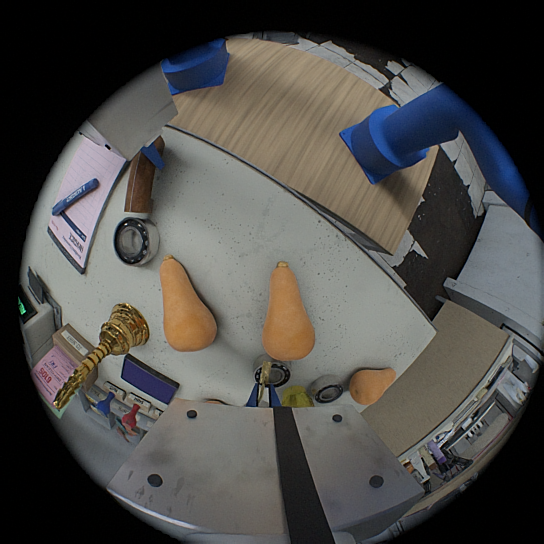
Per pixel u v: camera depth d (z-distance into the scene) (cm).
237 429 7.7
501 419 98.4
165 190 16.7
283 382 27.2
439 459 65.8
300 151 26.7
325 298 24.7
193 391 28.5
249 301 23.4
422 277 132.4
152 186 16.2
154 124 6.8
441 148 89.0
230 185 17.9
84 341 21.1
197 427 7.2
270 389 16.3
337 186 29.9
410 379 126.2
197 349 18.5
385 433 115.1
